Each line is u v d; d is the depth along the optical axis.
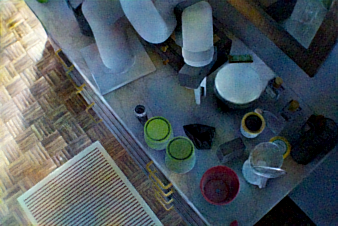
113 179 1.939
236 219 1.017
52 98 2.139
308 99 1.170
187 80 0.869
